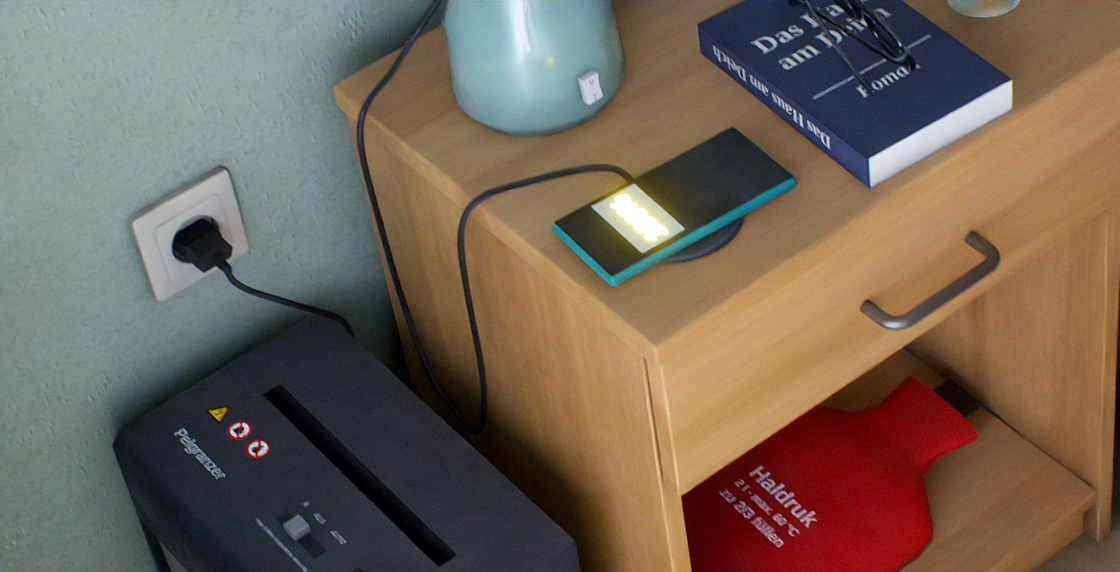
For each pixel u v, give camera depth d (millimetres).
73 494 1924
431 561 1749
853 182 1675
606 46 1727
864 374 2230
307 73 1853
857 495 2067
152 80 1768
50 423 1873
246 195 1877
